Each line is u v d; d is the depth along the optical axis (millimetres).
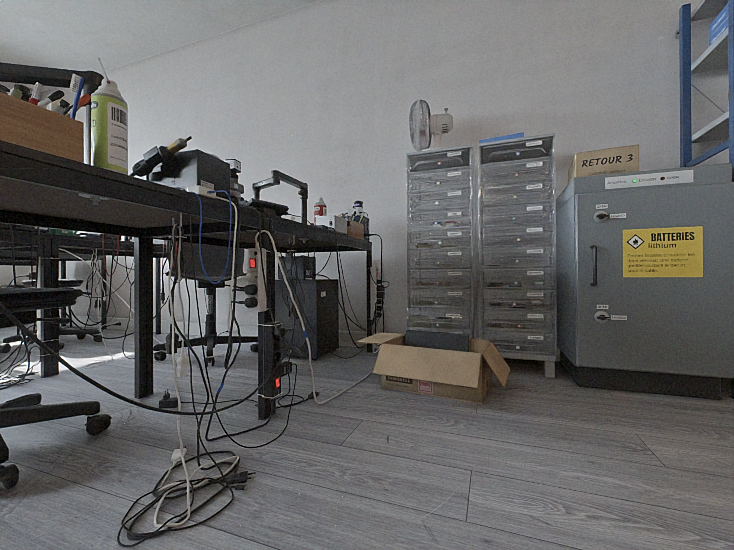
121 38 2945
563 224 1713
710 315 1302
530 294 1673
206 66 2940
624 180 1431
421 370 1362
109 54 3155
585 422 1154
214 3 2572
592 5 1932
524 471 868
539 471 868
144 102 3209
